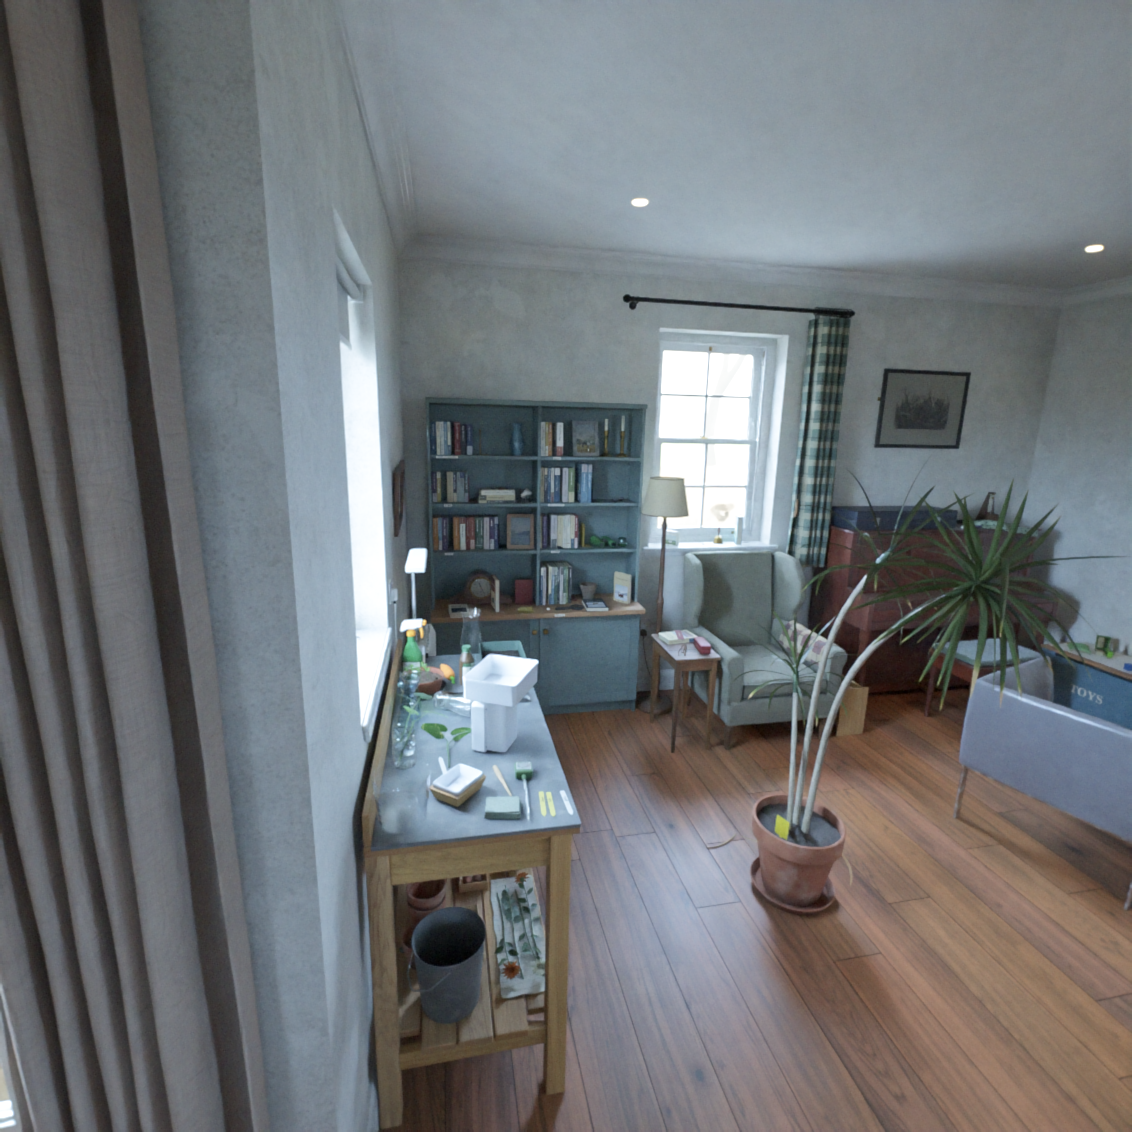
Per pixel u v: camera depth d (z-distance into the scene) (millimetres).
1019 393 4410
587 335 3700
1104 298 4037
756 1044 1826
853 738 3679
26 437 664
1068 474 4306
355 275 1953
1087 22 1501
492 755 1799
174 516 746
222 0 744
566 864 1525
